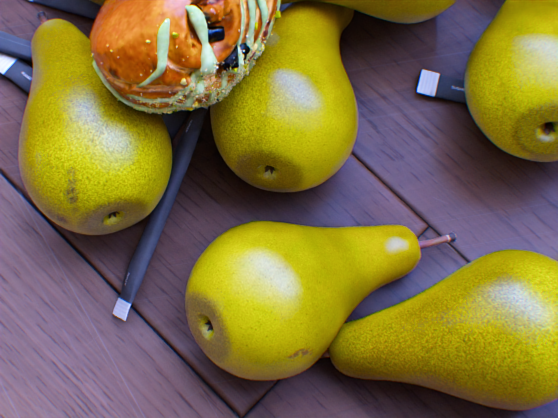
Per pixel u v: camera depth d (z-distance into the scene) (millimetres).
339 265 479
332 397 509
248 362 460
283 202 535
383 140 545
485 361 455
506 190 537
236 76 465
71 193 471
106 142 468
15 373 513
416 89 552
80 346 517
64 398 510
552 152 492
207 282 463
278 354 457
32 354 516
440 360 464
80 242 530
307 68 485
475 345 455
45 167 473
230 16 443
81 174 467
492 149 543
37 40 523
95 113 471
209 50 439
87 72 487
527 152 494
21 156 485
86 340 517
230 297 454
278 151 483
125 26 441
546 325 451
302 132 480
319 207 534
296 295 453
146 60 437
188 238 530
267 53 491
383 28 562
